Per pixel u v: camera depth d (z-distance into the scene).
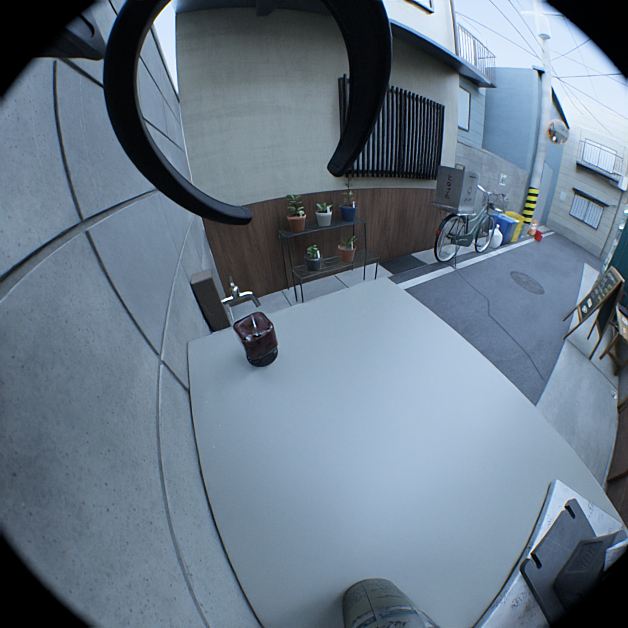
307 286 2.178
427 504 0.170
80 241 0.115
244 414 0.275
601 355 1.047
